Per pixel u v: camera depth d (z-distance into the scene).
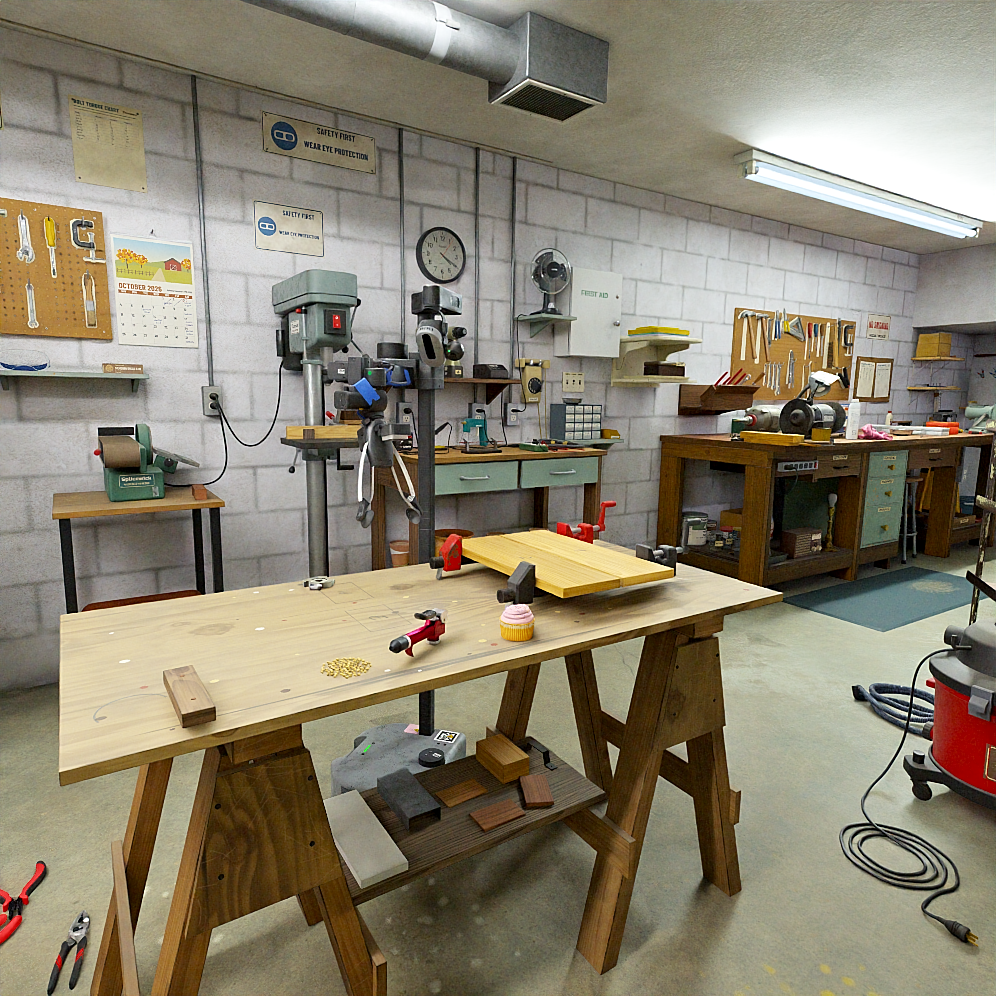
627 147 3.246
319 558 2.847
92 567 2.645
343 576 1.505
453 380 3.135
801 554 3.961
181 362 2.714
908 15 2.121
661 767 1.683
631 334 3.820
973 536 5.109
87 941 1.417
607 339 3.721
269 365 2.900
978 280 5.294
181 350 2.708
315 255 2.940
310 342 2.526
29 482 2.497
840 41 2.273
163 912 1.494
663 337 3.671
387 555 3.334
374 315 3.125
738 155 3.324
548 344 3.690
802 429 3.627
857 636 3.269
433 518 1.864
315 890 1.032
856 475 4.112
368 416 1.426
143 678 0.967
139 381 2.643
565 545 1.540
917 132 3.040
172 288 2.655
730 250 4.376
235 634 1.142
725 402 4.154
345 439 2.636
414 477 2.796
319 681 0.963
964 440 4.590
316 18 1.870
